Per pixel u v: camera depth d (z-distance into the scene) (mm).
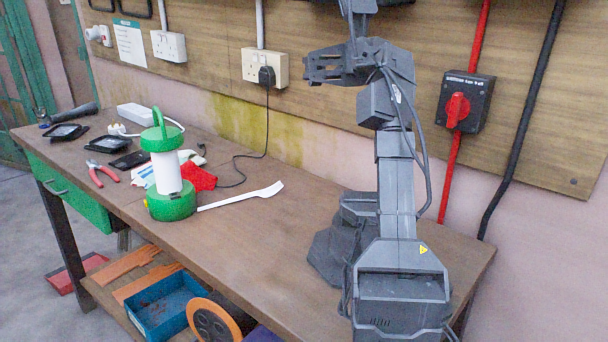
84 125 1366
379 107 460
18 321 1678
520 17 658
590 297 757
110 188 1002
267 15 1015
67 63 2746
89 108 1471
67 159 1148
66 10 2645
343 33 887
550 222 755
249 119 1231
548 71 659
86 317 1699
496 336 923
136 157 1142
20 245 2128
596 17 596
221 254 777
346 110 957
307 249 795
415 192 927
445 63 763
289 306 660
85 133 1327
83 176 1057
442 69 771
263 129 1204
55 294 1816
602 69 613
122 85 1709
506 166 757
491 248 808
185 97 1422
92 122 1421
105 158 1157
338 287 696
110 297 1556
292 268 743
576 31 617
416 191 924
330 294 685
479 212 841
